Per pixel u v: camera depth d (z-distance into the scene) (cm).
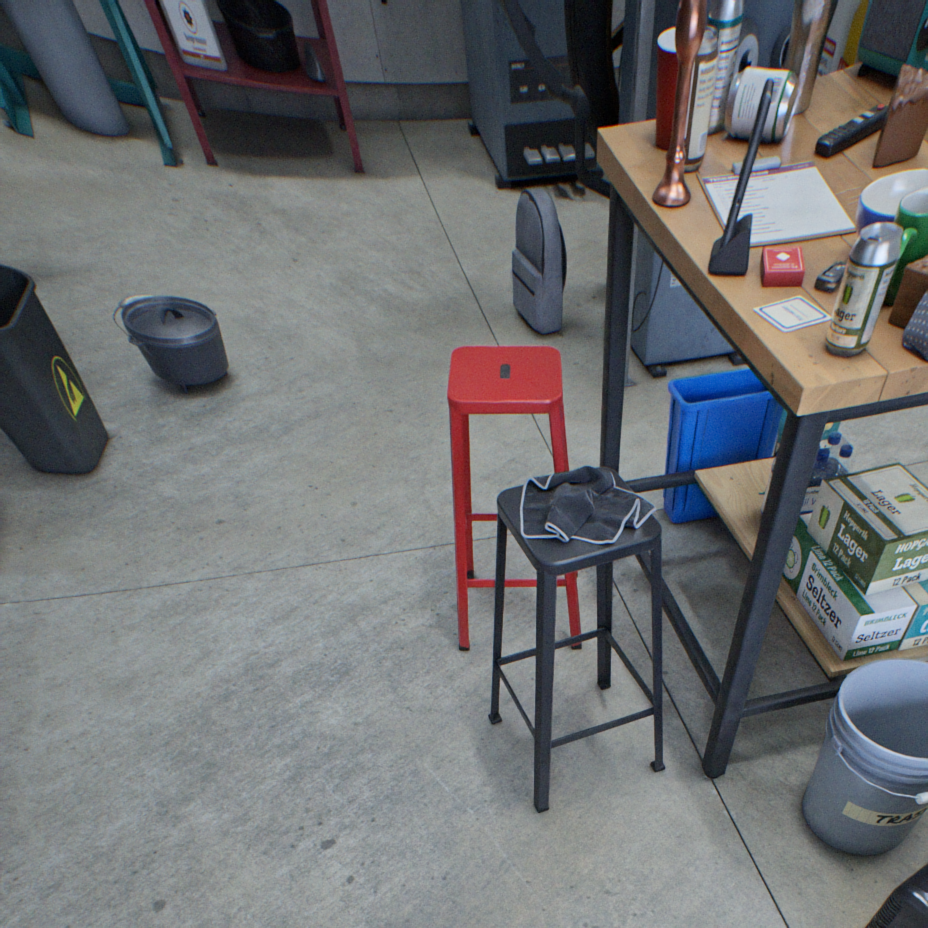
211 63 404.7
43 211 370.9
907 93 149.5
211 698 208.4
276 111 457.1
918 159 154.9
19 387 246.1
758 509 217.5
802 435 121.3
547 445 286.0
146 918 169.0
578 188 427.4
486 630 226.0
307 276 363.6
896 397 118.2
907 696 171.0
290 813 186.0
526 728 203.1
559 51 399.8
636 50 248.5
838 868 177.3
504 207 413.5
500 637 181.7
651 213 151.1
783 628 226.6
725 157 161.7
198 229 381.1
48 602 230.2
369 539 251.1
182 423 289.9
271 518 257.1
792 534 136.4
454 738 200.8
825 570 180.1
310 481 270.1
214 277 357.5
